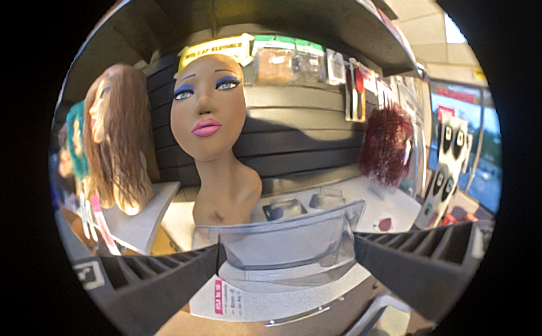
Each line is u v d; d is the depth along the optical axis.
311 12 0.166
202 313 0.078
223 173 0.257
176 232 0.480
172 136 0.338
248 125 0.402
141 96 0.152
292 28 0.289
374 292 0.376
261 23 0.257
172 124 0.147
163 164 0.355
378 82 0.457
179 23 0.096
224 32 0.244
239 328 0.260
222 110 0.164
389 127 0.311
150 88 0.232
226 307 0.116
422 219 0.601
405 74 0.298
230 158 0.270
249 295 0.159
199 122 0.145
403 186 0.773
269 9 0.166
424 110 0.846
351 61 0.314
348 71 0.359
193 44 0.228
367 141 0.446
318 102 0.430
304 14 0.186
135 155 0.168
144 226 0.158
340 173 0.568
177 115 0.140
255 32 0.275
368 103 0.485
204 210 0.257
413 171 1.145
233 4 0.111
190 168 0.394
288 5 0.141
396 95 0.554
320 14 0.167
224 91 0.162
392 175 0.327
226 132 0.177
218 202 0.265
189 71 0.127
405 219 0.261
